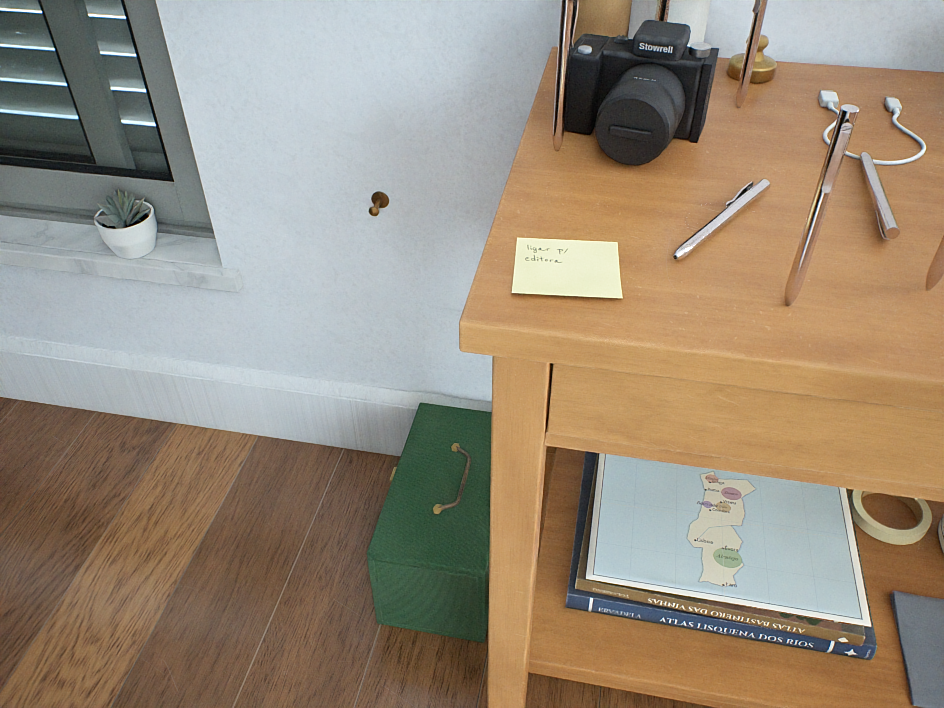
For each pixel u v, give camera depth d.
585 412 0.609
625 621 1.029
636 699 1.127
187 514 1.374
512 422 0.626
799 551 1.018
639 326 0.540
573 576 1.043
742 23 0.893
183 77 1.073
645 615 1.013
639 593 0.999
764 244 0.612
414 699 1.129
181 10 1.013
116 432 1.519
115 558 1.308
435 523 1.136
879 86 0.827
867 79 0.841
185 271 1.270
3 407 1.571
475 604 1.129
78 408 1.568
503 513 0.702
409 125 1.053
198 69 1.061
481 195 1.099
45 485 1.424
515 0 0.925
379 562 1.108
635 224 0.634
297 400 1.424
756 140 0.740
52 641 1.200
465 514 1.148
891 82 0.835
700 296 0.564
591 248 0.609
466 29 0.957
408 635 1.203
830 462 0.593
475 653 1.180
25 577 1.283
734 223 0.634
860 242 0.613
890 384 0.507
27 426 1.532
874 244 0.611
